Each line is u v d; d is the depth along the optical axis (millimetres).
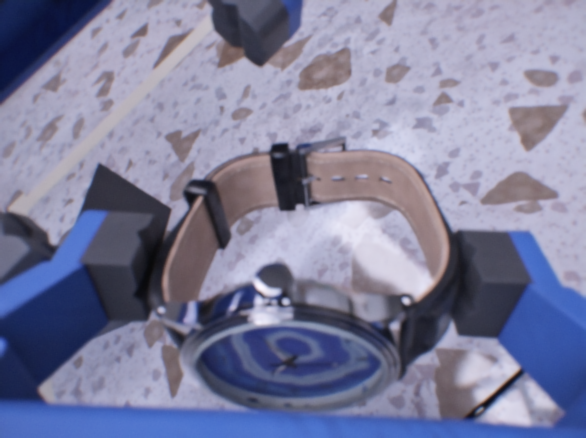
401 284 288
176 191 446
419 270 286
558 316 76
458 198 295
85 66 694
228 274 364
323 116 391
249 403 91
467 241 89
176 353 355
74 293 80
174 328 77
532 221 266
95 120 599
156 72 574
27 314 73
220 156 437
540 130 288
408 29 386
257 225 372
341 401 91
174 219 429
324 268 322
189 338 73
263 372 86
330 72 412
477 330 90
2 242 86
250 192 121
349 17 433
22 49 114
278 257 347
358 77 391
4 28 109
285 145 114
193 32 573
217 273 371
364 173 116
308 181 120
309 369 85
